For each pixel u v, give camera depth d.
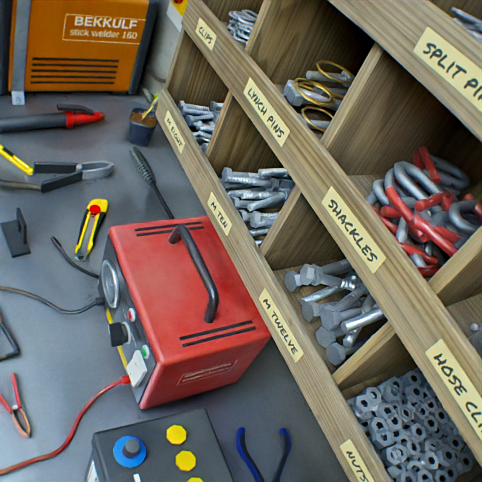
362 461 0.396
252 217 0.557
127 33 1.053
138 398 0.652
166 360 0.562
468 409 0.299
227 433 0.699
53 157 0.963
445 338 0.312
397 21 0.311
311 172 0.413
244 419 0.724
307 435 0.740
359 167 0.452
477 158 0.462
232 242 0.545
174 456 0.471
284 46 0.496
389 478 0.378
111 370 0.704
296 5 0.459
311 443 0.733
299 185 0.430
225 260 0.702
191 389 0.679
